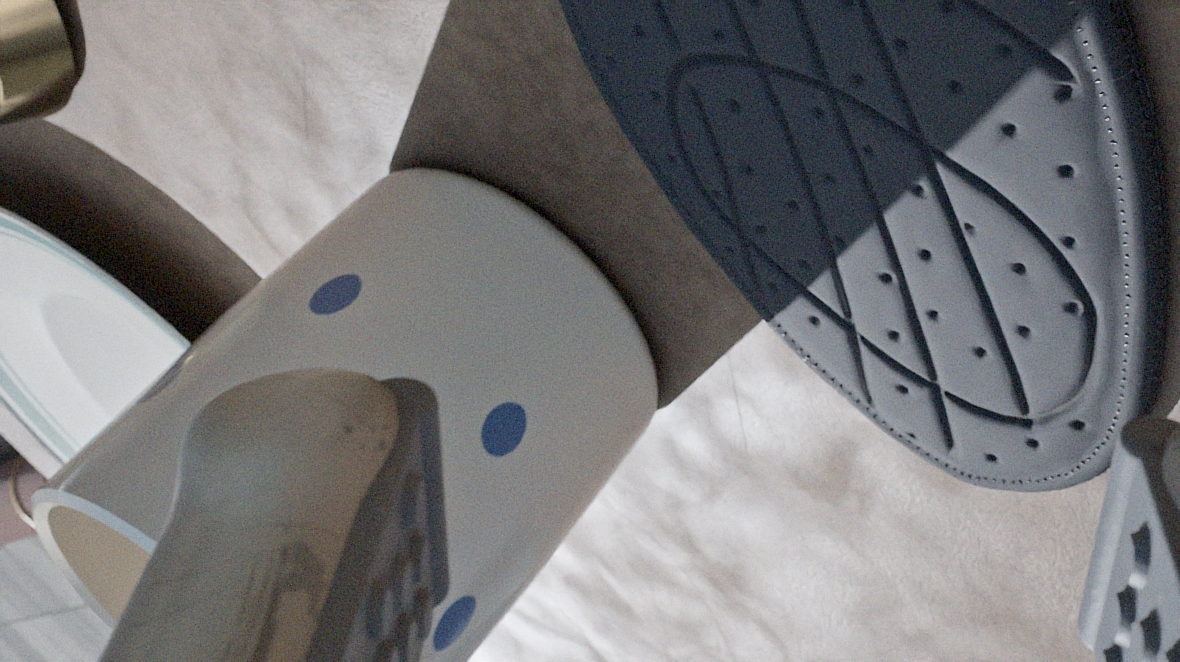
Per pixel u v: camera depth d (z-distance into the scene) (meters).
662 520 0.392
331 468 0.089
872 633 0.368
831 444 0.326
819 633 0.384
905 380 0.284
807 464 0.336
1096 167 0.227
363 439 0.091
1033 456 0.278
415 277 0.315
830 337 0.289
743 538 0.374
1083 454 0.272
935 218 0.252
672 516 0.388
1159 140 0.225
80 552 0.335
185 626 0.080
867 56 0.237
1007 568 0.318
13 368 0.589
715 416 0.345
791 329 0.295
